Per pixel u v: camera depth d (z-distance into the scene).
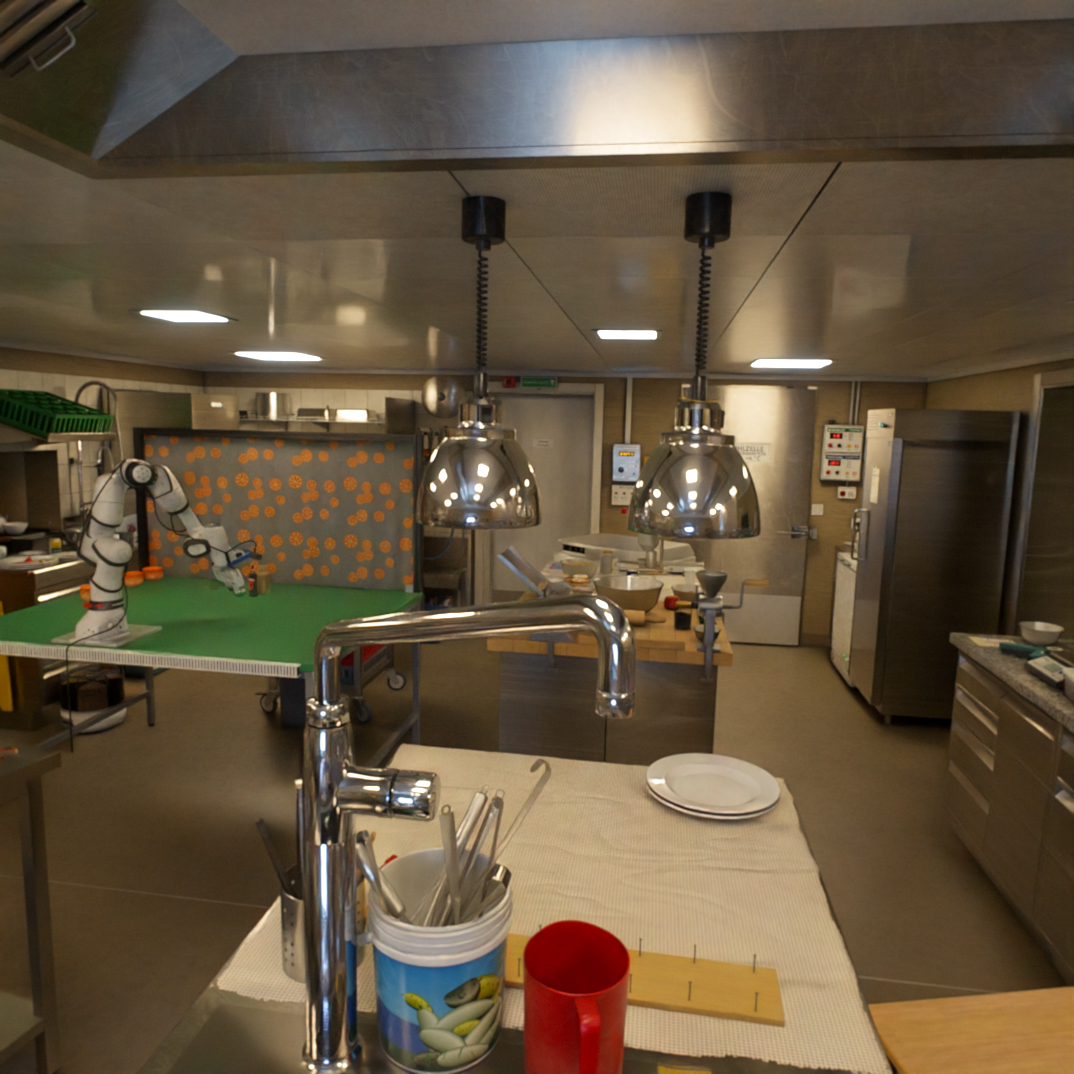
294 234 1.907
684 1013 1.154
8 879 2.987
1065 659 2.762
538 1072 0.998
